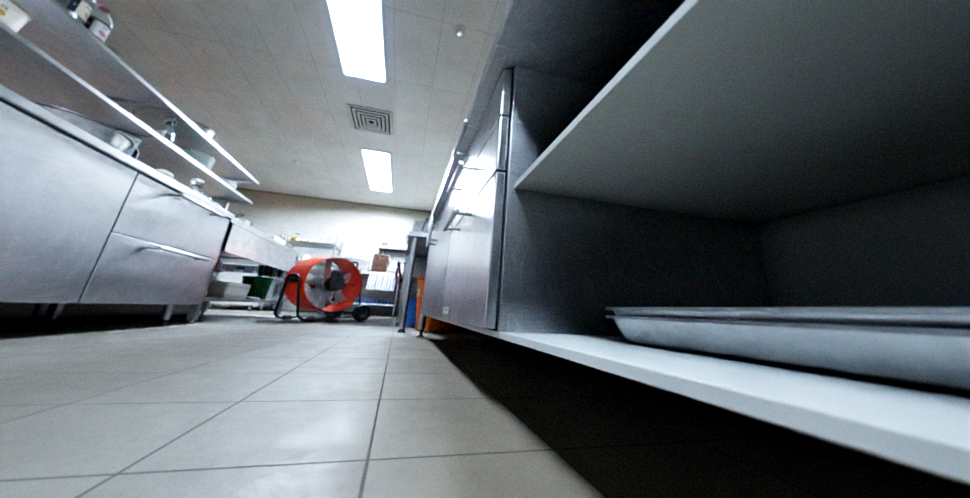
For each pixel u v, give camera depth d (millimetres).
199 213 1519
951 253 383
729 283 546
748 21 200
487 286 446
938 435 82
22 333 992
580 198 515
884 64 227
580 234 497
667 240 538
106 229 1067
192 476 251
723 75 245
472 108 687
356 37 2015
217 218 1666
